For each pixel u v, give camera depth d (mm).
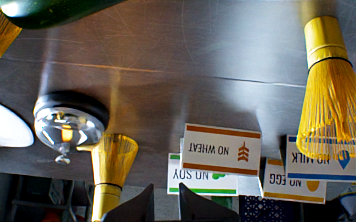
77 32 355
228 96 428
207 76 401
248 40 351
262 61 374
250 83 405
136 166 598
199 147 477
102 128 455
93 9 267
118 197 497
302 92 413
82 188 2886
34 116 490
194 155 475
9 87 437
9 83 431
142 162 585
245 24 335
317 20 319
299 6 313
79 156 581
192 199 221
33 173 653
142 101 446
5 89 441
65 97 432
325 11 315
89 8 264
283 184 545
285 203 2783
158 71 399
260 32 342
